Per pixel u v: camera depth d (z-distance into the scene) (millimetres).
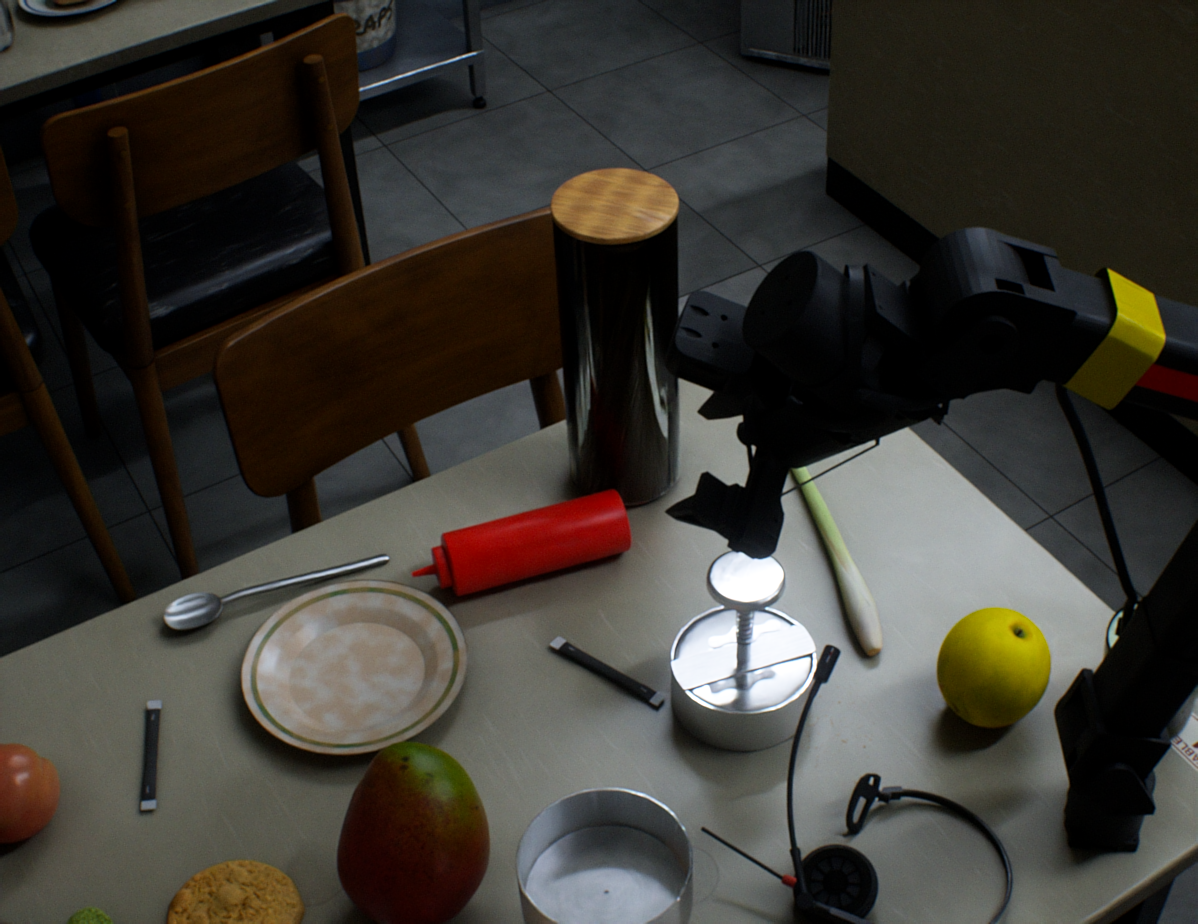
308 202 2416
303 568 1443
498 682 1337
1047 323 857
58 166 2006
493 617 1392
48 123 1958
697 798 1242
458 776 1127
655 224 1302
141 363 2233
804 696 1265
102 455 2697
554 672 1343
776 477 975
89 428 2711
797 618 1378
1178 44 2224
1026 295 847
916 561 1423
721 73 3593
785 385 952
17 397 2216
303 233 2355
